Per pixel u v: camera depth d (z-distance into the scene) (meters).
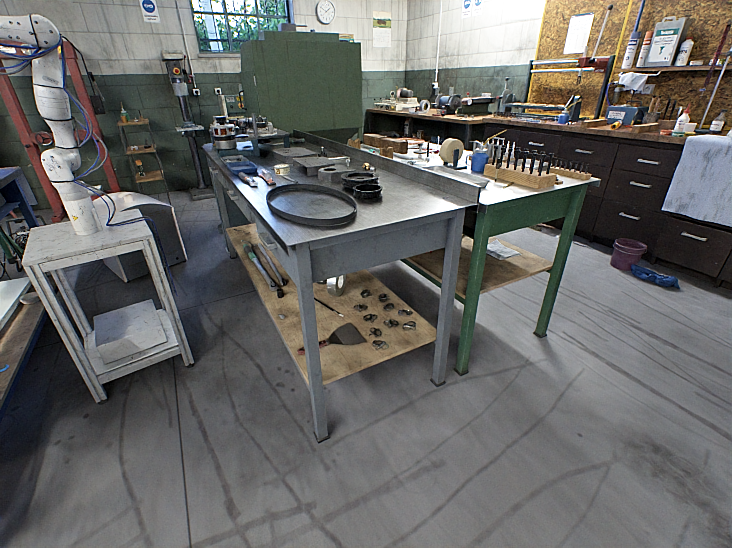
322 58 2.686
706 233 2.229
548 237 3.074
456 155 1.668
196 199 4.242
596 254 2.765
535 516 1.129
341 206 1.212
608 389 1.579
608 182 2.711
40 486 1.245
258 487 1.228
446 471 1.265
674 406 1.491
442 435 1.393
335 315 1.675
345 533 1.098
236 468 1.291
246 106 2.981
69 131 1.306
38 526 1.131
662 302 2.169
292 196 1.328
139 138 4.221
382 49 5.151
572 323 2.004
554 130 3.005
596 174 2.774
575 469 1.262
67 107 1.261
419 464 1.290
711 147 2.118
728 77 2.416
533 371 1.685
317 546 1.069
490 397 1.554
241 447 1.365
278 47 2.518
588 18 3.073
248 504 1.179
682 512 1.130
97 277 2.597
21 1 3.348
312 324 1.122
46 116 1.237
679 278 2.418
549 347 1.831
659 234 2.497
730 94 2.427
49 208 4.090
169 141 4.377
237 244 2.431
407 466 1.285
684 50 2.494
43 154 1.281
